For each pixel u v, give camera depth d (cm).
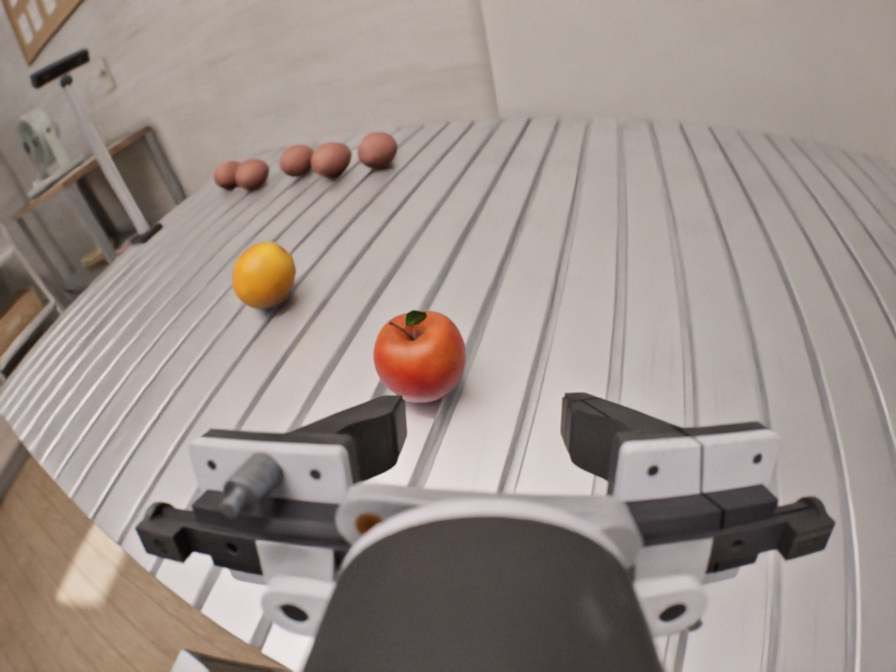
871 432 19.2
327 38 74.7
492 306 36.7
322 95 86.1
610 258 36.6
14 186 143.9
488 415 27.5
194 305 45.8
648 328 30.0
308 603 6.7
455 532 5.5
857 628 12.3
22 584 88.8
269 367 35.0
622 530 6.3
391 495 7.0
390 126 88.7
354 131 91.9
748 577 16.6
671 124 59.8
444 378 26.0
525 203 47.1
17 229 151.8
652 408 25.2
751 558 8.0
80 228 158.2
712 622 15.7
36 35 75.9
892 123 44.1
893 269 28.6
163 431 32.0
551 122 66.2
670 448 8.2
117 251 117.8
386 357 25.7
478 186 51.5
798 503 8.0
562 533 5.6
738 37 49.0
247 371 35.2
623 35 56.9
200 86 89.3
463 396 29.0
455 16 66.1
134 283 56.8
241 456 9.0
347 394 31.1
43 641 74.0
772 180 43.9
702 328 28.8
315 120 91.7
